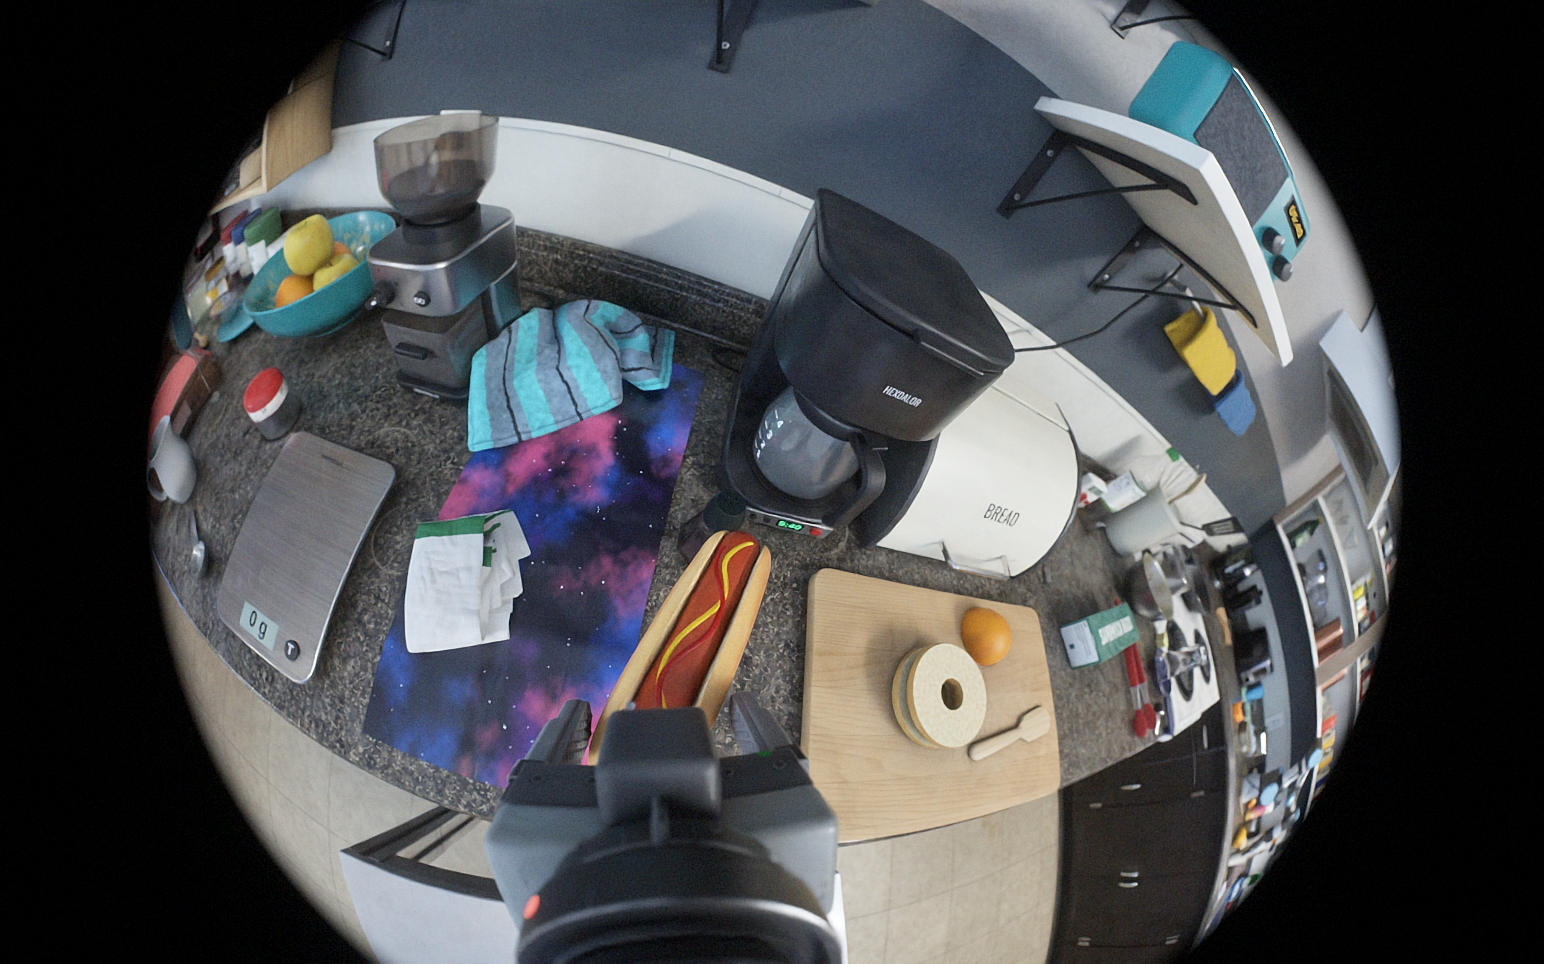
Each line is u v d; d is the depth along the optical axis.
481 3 0.141
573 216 0.407
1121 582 0.667
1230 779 0.531
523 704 0.235
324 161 0.220
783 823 0.064
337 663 0.178
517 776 0.070
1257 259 0.125
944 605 0.418
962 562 0.474
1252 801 0.456
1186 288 0.329
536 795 0.064
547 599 0.282
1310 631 0.529
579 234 0.428
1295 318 0.289
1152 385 0.533
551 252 0.432
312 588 0.181
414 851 0.176
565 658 0.266
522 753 0.216
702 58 0.259
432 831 0.224
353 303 0.282
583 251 0.437
